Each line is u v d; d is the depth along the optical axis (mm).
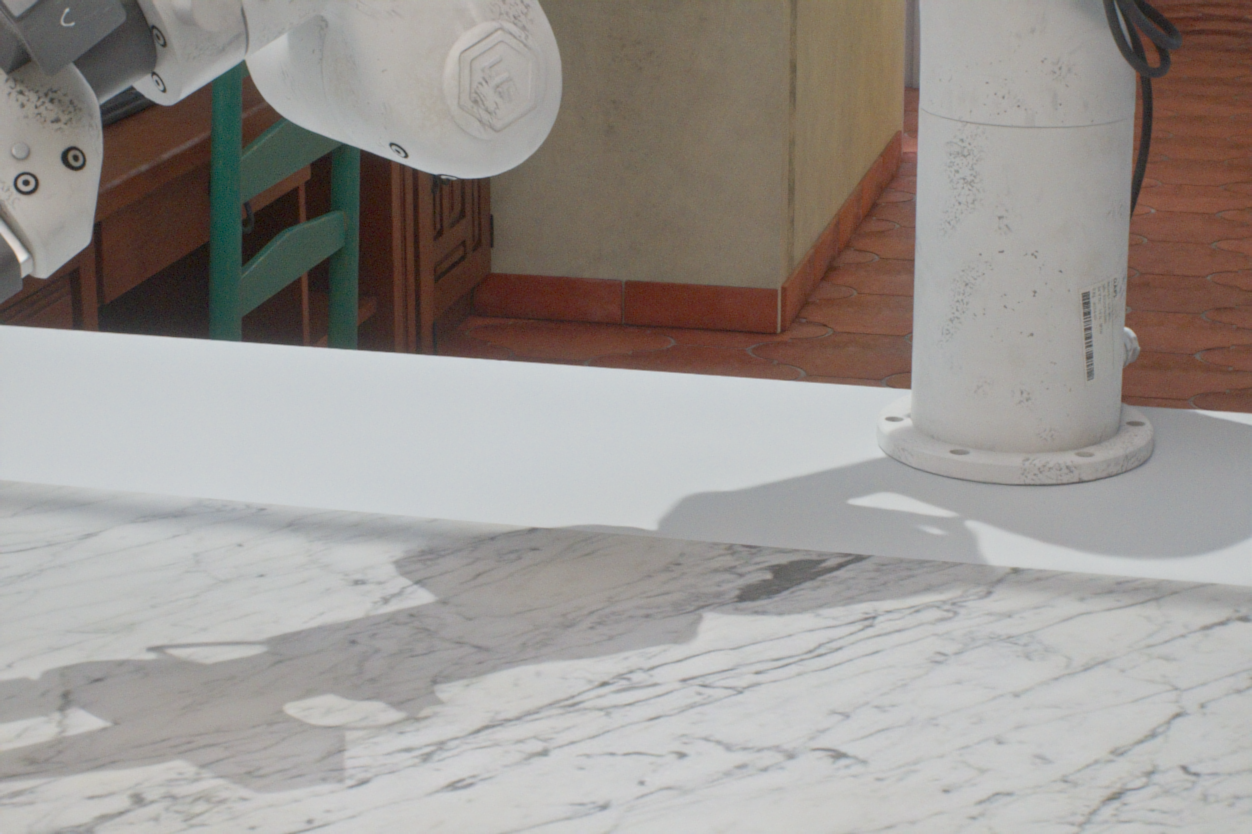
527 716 974
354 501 1200
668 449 1270
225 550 1137
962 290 1221
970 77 1195
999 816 894
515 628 1054
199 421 1311
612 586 1098
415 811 899
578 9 4860
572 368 1397
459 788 916
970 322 1222
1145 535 1156
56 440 1283
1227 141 6596
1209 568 1118
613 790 914
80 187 893
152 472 1238
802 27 4977
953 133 1207
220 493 1210
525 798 908
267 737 955
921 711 977
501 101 973
